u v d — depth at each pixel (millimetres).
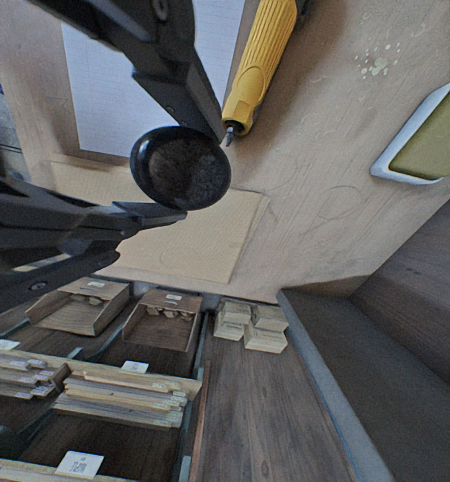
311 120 166
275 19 110
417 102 153
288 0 106
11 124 918
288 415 914
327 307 249
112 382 740
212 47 146
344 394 129
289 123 169
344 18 132
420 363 172
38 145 200
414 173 163
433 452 104
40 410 775
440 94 136
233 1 132
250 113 142
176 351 1172
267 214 220
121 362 1040
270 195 207
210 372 1070
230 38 142
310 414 936
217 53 147
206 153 60
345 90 153
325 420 921
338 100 157
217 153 62
